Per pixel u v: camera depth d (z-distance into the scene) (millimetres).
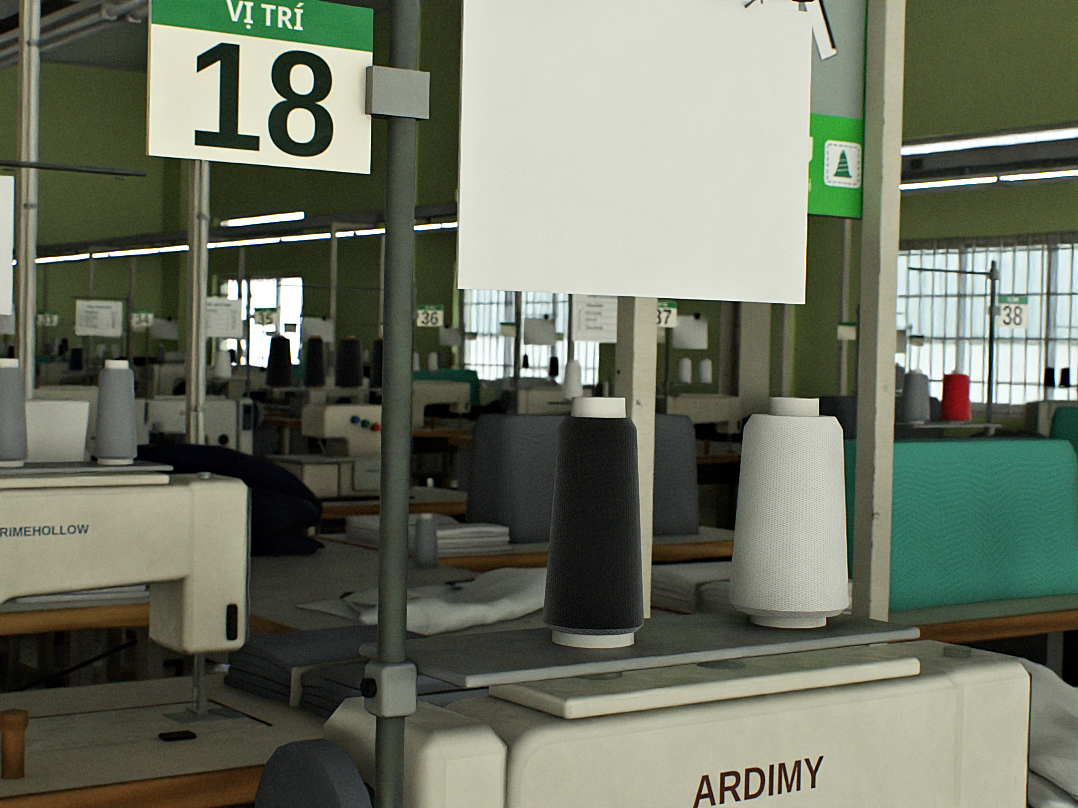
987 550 3475
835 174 2612
